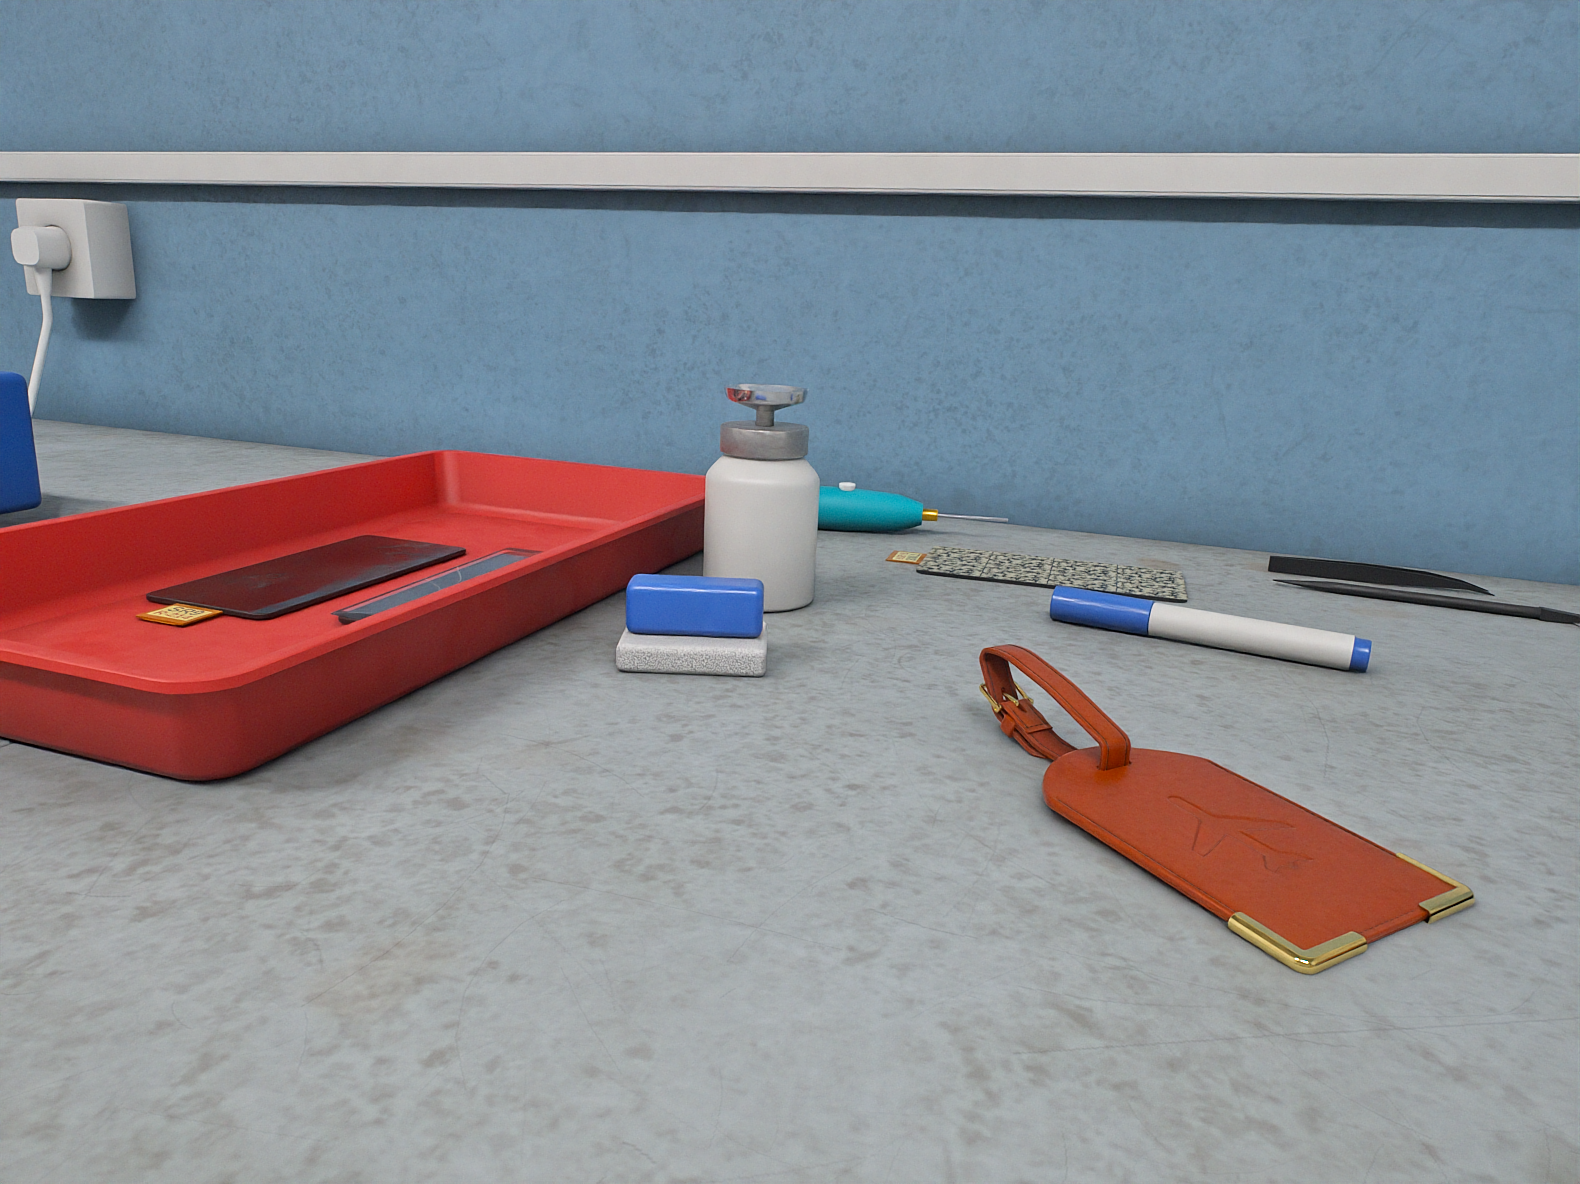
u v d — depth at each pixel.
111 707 0.317
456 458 0.717
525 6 0.806
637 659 0.435
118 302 1.004
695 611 0.442
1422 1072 0.225
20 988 0.232
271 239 0.930
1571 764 0.388
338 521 0.629
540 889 0.278
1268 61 0.656
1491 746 0.401
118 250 0.972
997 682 0.393
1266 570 0.663
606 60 0.795
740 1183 0.189
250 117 0.910
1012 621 0.533
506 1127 0.199
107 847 0.289
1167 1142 0.203
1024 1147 0.200
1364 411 0.681
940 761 0.367
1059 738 0.378
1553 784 0.370
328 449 0.960
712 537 0.528
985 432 0.763
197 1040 0.218
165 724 0.312
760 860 0.297
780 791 0.339
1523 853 0.321
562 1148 0.195
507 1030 0.225
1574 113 0.612
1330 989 0.252
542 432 0.883
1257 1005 0.245
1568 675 0.488
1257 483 0.711
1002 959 0.257
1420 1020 0.242
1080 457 0.745
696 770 0.351
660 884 0.283
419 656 0.395
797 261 0.781
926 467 0.783
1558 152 0.619
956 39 0.712
